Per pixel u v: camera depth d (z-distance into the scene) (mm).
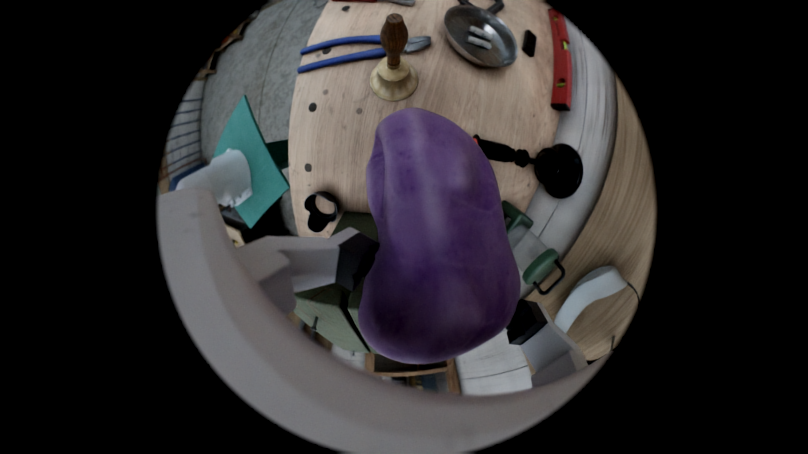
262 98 653
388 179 57
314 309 103
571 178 166
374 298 53
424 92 197
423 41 135
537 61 130
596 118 90
